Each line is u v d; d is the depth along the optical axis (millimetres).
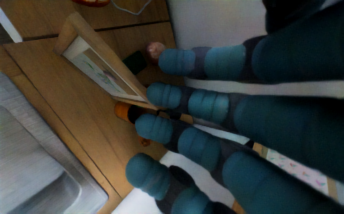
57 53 312
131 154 527
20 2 276
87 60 261
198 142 53
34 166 441
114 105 452
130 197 527
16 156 408
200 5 498
